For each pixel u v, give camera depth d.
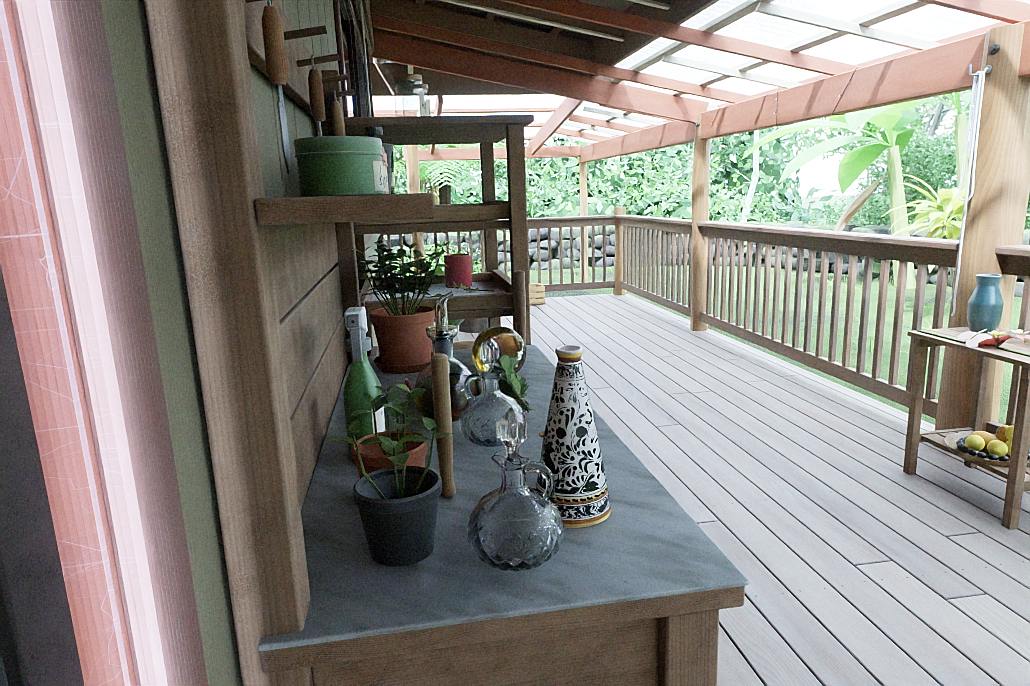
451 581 0.658
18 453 0.309
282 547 0.571
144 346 0.398
